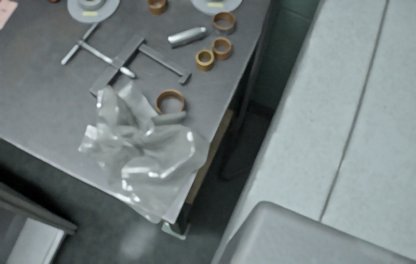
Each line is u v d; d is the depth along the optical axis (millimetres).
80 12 945
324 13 446
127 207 1674
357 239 177
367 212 378
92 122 872
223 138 1608
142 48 903
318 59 427
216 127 870
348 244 175
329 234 177
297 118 407
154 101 887
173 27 944
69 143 857
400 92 417
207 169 1522
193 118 876
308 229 177
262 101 1654
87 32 921
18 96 891
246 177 1716
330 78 421
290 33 1179
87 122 872
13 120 873
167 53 923
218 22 949
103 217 1659
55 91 894
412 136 402
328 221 375
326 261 173
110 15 947
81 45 909
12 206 1045
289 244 175
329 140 400
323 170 391
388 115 409
